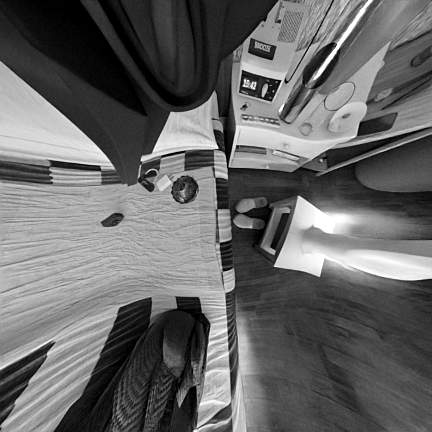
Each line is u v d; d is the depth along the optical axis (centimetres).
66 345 34.5
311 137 43.5
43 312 34.4
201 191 39.5
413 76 55.1
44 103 25.5
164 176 37.0
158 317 35.4
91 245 36.0
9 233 36.0
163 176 39.3
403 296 98.0
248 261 94.6
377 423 90.6
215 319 36.0
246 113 42.6
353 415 90.0
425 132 62.7
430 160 88.8
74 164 38.3
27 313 34.6
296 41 36.1
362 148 109.3
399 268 29.5
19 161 38.0
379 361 93.2
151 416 28.0
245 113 42.6
